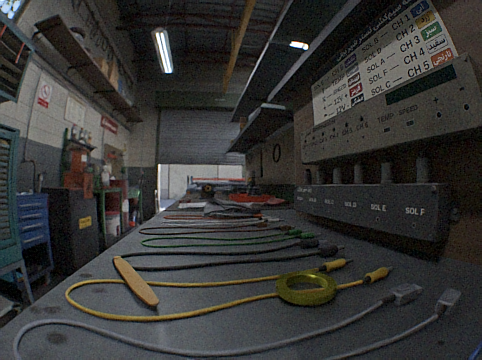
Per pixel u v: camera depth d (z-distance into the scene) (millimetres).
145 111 5285
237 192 1880
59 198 1576
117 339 90
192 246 311
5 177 683
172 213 674
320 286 172
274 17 3795
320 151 426
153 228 423
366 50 306
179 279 192
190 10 3504
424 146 217
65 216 1575
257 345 100
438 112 159
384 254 231
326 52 452
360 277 178
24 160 1443
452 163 172
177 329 112
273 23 3846
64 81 2048
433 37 160
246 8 2481
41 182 1792
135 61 4610
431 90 163
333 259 240
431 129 172
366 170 342
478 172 132
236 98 5364
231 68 4015
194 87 5551
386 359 65
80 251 1708
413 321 88
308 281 178
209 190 1336
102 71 2467
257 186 1330
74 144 2544
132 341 89
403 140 217
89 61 2074
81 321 96
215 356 88
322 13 635
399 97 215
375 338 87
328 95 451
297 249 293
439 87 150
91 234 1995
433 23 149
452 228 166
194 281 190
